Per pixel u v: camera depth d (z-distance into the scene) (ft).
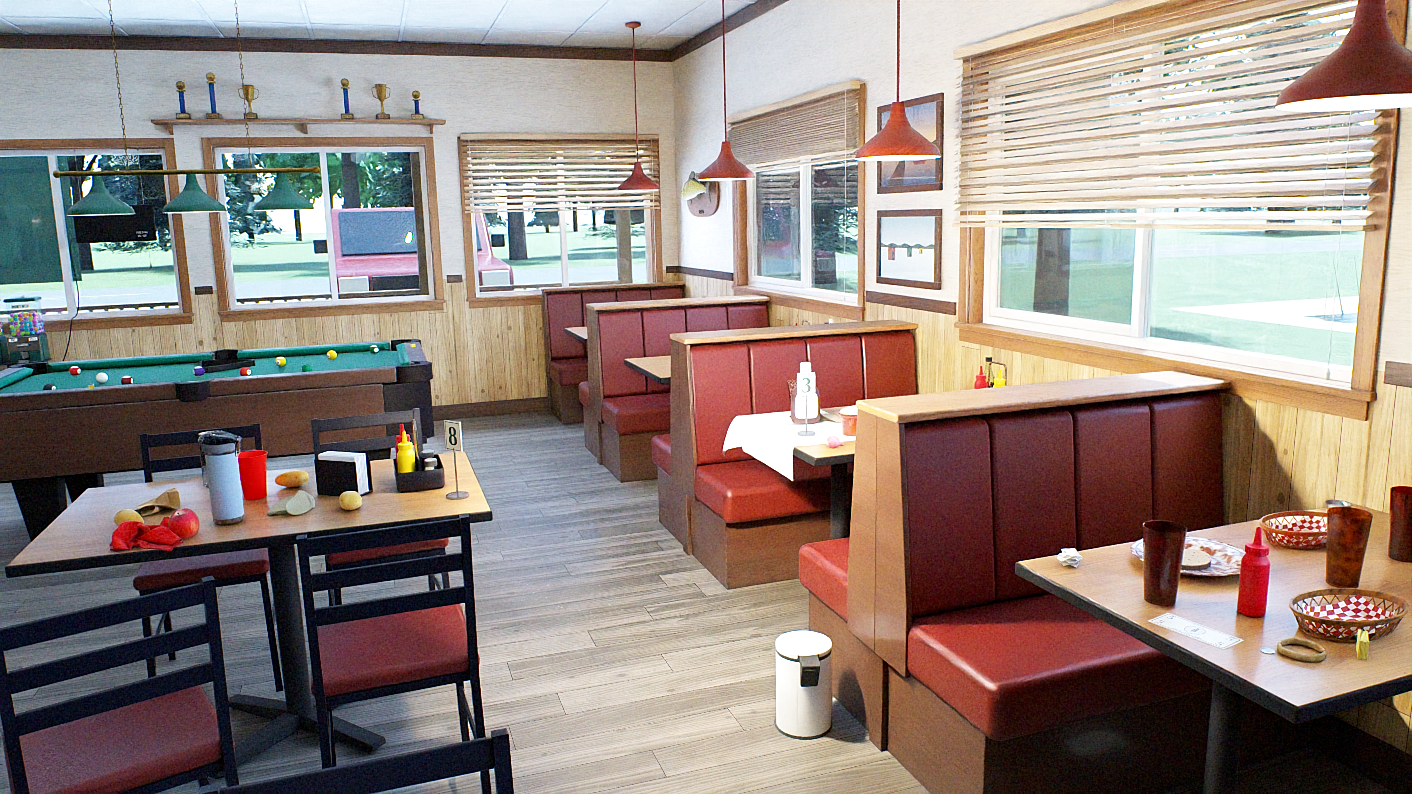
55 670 5.823
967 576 8.658
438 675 7.875
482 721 8.002
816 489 13.197
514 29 22.227
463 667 7.929
